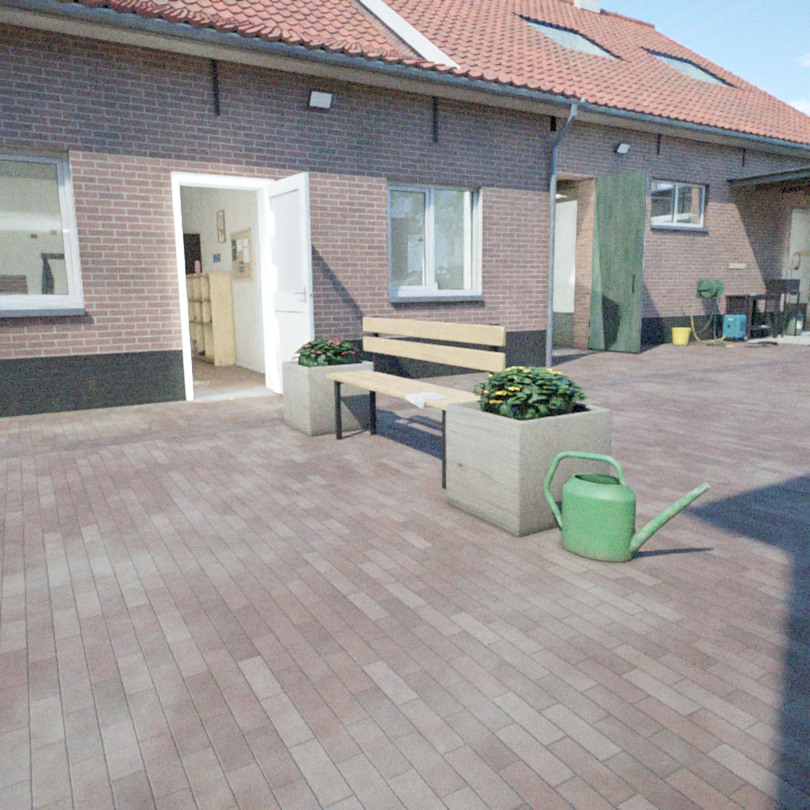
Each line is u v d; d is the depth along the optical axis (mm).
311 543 2721
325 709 1644
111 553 2639
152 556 2605
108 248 5788
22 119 5329
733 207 12451
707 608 2137
